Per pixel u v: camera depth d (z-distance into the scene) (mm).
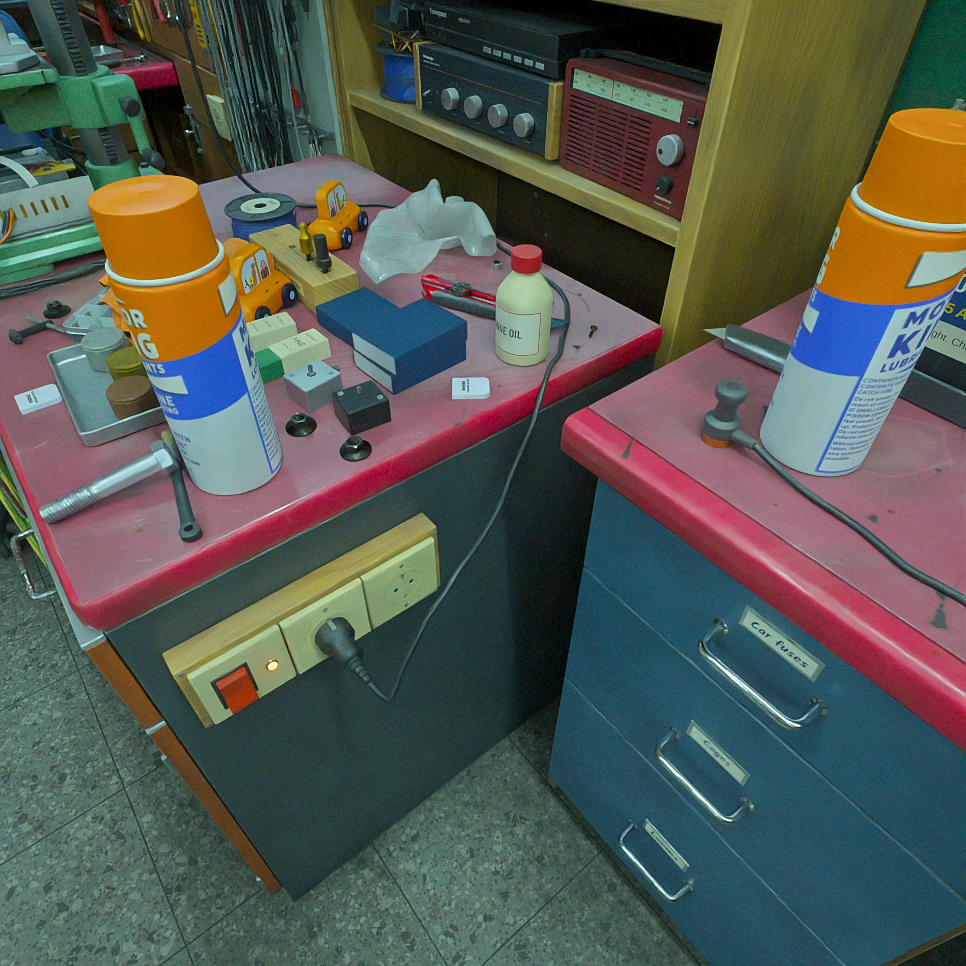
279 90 1196
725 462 543
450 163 1383
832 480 528
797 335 498
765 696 583
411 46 1109
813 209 866
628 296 1322
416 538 671
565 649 1191
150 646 563
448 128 1017
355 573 639
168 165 2270
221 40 1318
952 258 403
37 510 574
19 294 846
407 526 681
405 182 1342
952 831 483
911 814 507
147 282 445
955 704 398
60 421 661
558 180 866
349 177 1143
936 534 487
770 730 601
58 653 1381
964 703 395
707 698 654
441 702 988
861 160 874
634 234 1243
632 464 545
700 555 570
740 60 620
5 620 1440
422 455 644
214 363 499
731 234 776
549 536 910
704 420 554
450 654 920
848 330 450
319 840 987
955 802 469
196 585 556
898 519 498
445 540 755
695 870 838
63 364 728
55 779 1196
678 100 711
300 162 1197
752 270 854
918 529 491
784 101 698
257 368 548
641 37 874
